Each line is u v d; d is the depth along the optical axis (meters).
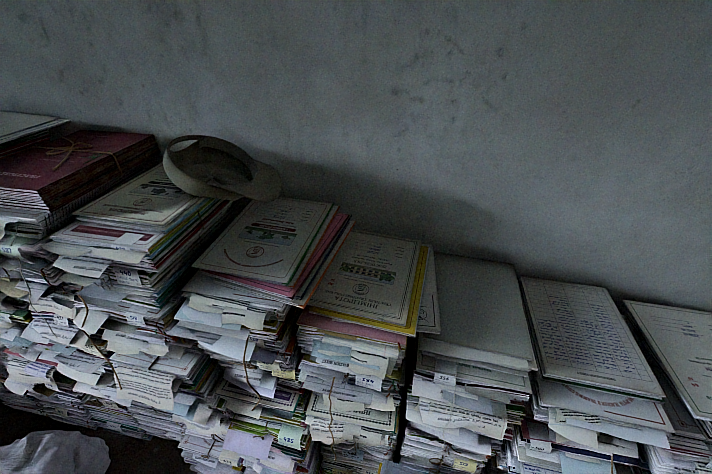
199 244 0.803
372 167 0.844
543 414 0.668
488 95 0.698
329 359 0.685
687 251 0.794
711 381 0.689
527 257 0.894
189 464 1.333
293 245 0.767
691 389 0.673
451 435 0.799
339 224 0.848
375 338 0.667
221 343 0.731
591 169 0.736
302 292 0.679
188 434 1.180
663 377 0.747
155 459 1.349
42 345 0.918
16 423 1.473
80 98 0.913
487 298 0.797
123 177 0.868
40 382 1.032
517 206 0.820
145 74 0.834
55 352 0.933
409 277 0.786
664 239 0.789
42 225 0.686
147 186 0.810
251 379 0.839
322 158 0.859
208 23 0.736
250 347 0.719
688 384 0.681
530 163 0.756
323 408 0.849
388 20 0.661
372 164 0.839
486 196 0.822
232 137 0.881
